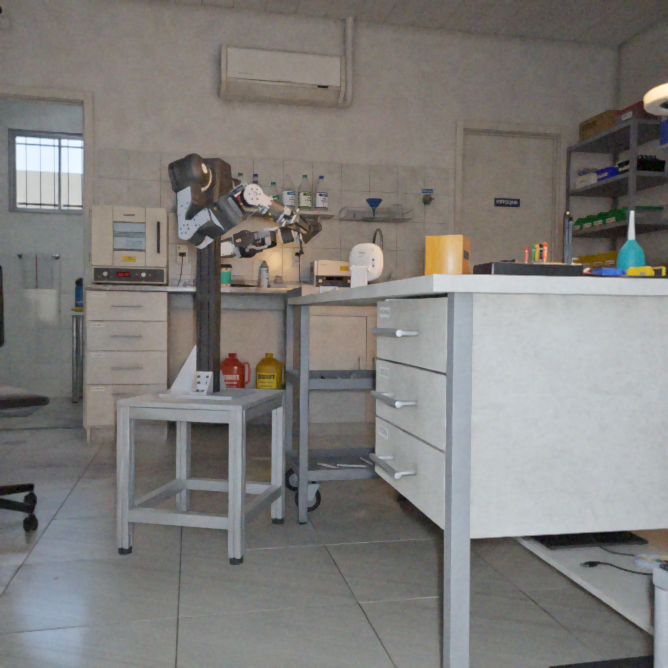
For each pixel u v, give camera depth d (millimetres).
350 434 4241
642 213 4535
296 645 1548
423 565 2049
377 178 4756
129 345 3902
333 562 2064
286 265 4643
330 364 4144
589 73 5071
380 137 4762
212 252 2231
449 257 1056
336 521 2472
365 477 2587
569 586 1907
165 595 1815
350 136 4719
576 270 1102
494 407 1060
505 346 1061
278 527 2396
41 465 3346
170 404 2067
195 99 4501
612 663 1027
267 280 4536
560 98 5030
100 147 4389
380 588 1872
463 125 4873
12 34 4268
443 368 1053
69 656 1497
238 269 4578
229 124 4550
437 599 1805
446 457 1037
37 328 5982
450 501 1021
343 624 1654
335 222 4704
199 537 2284
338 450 2970
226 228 1971
